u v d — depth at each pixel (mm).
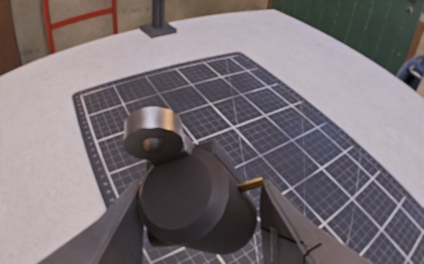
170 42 476
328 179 265
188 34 512
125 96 336
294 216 70
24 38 994
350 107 380
